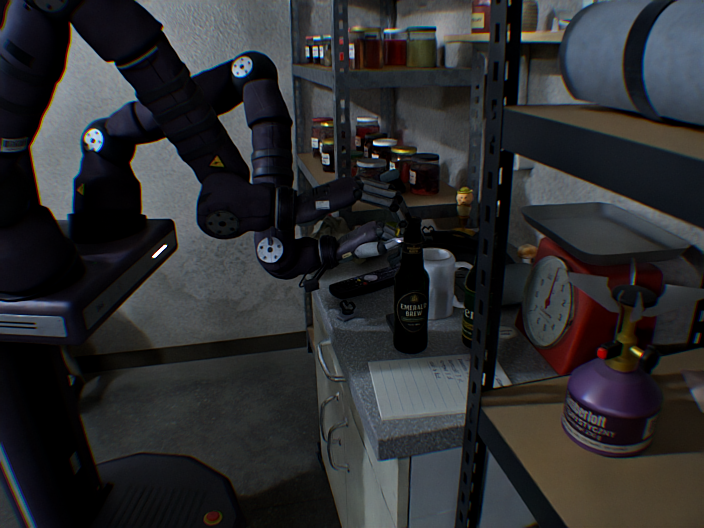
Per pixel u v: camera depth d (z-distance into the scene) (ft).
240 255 7.899
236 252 7.868
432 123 6.254
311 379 7.851
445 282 3.362
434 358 2.984
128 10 2.014
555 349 2.856
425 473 2.545
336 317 3.467
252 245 7.886
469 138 4.845
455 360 2.959
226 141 2.534
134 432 6.717
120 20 2.000
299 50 6.993
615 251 2.662
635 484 1.773
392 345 3.163
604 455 1.913
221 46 6.815
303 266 3.375
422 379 2.799
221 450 6.436
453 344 3.158
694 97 1.246
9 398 3.406
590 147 1.358
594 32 1.579
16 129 2.201
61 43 2.043
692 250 2.733
